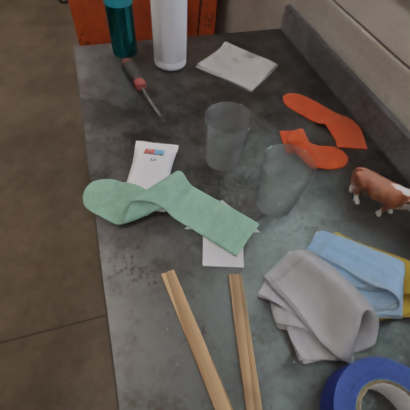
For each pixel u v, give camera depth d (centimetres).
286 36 100.5
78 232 157.9
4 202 165.3
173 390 43.4
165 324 48.3
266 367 45.7
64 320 133.8
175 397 42.9
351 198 64.5
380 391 44.2
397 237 59.8
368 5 71.7
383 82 71.9
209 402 42.9
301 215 61.4
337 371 44.5
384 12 68.2
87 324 133.5
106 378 122.6
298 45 95.4
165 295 50.8
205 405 42.6
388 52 69.5
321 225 60.3
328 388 42.7
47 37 257.2
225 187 64.1
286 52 95.0
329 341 45.9
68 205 166.6
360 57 76.9
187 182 63.2
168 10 73.0
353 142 73.6
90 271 146.8
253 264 54.8
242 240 56.9
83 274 145.8
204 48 93.5
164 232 57.4
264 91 83.3
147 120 74.1
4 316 133.2
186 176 65.2
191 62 88.9
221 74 85.5
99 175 63.9
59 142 191.9
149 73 84.7
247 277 53.4
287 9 97.1
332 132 75.1
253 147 71.2
